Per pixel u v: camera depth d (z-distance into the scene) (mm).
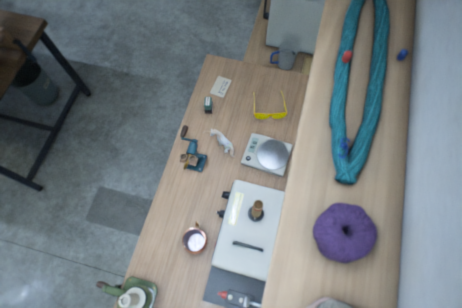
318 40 842
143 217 2114
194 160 1198
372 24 862
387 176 695
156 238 1223
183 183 1307
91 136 2349
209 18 2784
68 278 1971
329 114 737
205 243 1139
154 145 2316
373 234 581
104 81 2536
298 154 717
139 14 2808
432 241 539
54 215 2124
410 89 787
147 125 2380
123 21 2778
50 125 2387
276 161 1301
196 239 1219
